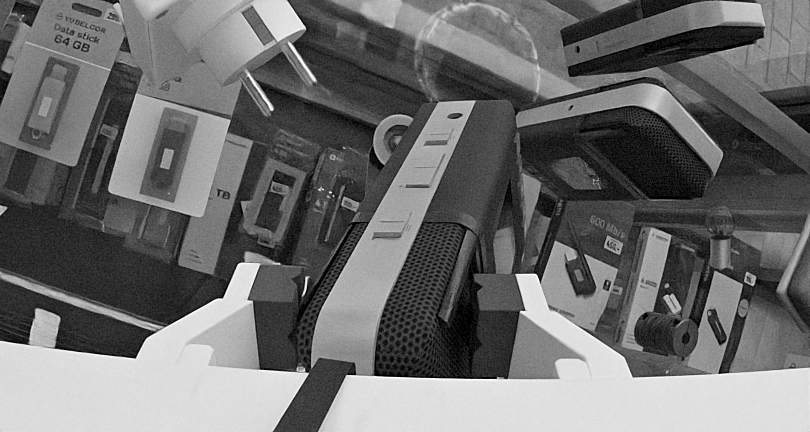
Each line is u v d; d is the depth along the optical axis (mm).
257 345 130
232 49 202
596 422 85
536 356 124
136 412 82
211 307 121
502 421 85
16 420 76
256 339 129
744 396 89
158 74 262
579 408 88
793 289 450
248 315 125
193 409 84
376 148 328
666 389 92
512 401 89
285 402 87
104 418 80
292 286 131
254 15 200
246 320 124
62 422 78
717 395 90
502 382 94
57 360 90
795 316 469
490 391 91
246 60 203
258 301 125
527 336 125
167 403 84
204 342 114
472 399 89
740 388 91
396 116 331
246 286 129
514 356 131
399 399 89
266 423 83
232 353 123
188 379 89
